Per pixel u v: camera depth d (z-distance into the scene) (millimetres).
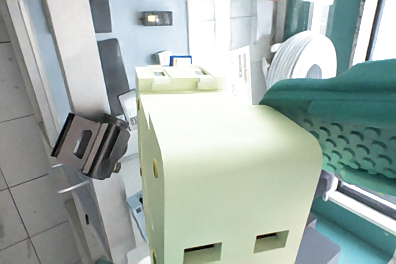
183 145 56
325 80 67
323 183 484
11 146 1150
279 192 61
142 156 115
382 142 57
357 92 56
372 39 1516
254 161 57
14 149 1160
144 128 91
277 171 58
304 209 66
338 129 64
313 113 63
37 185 1266
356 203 1850
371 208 1800
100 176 320
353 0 1451
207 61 419
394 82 51
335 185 1944
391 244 1668
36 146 1208
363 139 61
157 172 62
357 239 1821
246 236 65
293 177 60
